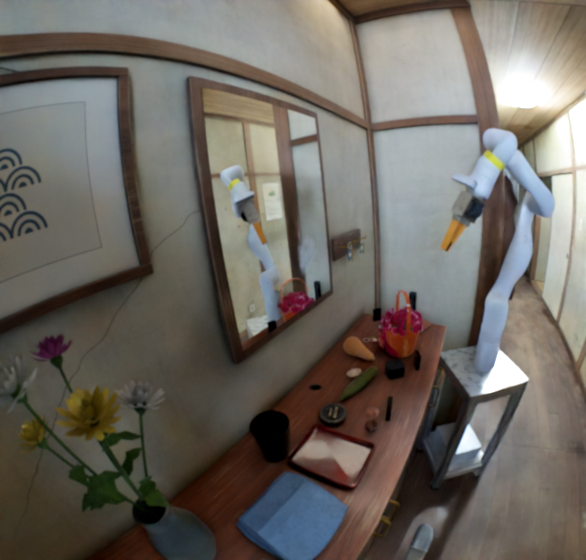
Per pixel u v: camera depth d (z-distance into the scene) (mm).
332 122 827
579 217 1557
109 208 320
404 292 819
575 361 1451
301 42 629
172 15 305
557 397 1278
